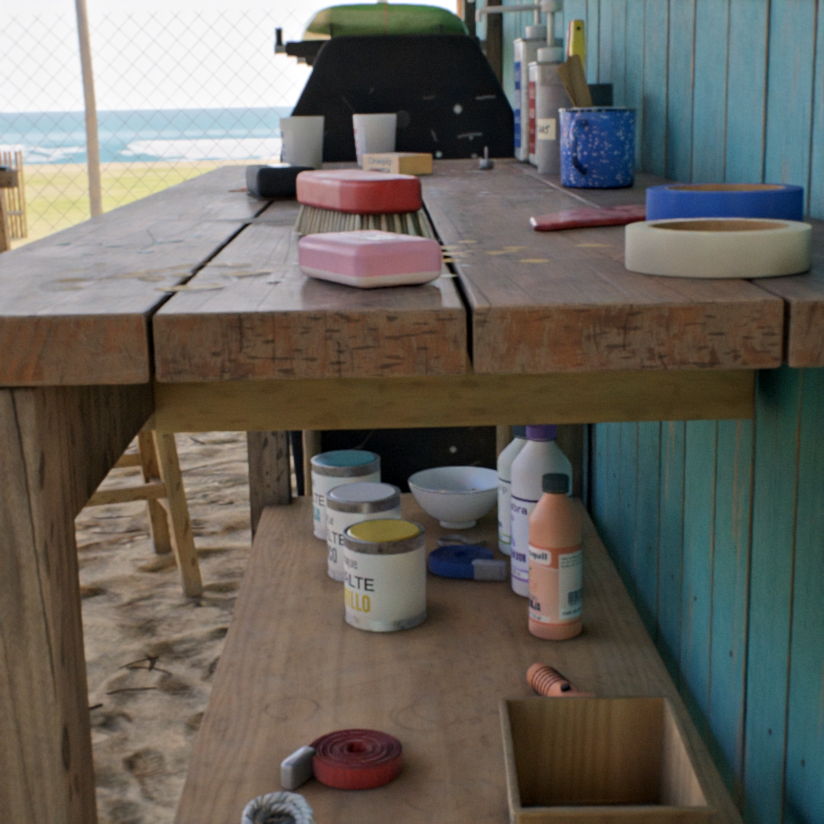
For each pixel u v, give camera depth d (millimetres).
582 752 1363
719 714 1517
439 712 1587
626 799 1370
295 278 799
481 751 1489
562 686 1546
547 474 1782
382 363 681
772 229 770
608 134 1513
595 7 2264
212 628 2636
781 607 1271
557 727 1358
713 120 1481
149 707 2288
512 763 1223
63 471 745
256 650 1778
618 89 2067
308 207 1061
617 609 1895
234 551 3087
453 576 2024
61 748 728
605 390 1257
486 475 2335
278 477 2412
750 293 696
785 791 1272
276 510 2391
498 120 2696
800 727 1220
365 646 1784
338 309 677
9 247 5349
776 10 1240
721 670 1503
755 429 1352
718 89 1456
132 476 3743
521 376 1253
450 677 1682
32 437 691
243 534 3211
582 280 760
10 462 693
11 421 688
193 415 1254
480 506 2226
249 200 1458
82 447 953
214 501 3473
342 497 2014
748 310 679
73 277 821
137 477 3725
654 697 1352
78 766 764
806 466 1183
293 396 1253
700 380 1257
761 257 753
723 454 1471
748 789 1406
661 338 681
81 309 689
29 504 698
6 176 5145
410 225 966
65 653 740
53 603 716
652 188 949
